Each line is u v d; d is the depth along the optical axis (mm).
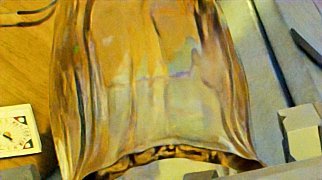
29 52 595
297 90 435
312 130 166
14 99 620
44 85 618
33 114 634
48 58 603
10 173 167
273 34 503
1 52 589
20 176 165
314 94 418
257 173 130
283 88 449
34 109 631
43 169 673
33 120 630
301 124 167
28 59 599
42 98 626
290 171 128
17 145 637
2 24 574
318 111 172
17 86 613
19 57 596
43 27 584
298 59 456
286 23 502
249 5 558
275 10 523
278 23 507
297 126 166
